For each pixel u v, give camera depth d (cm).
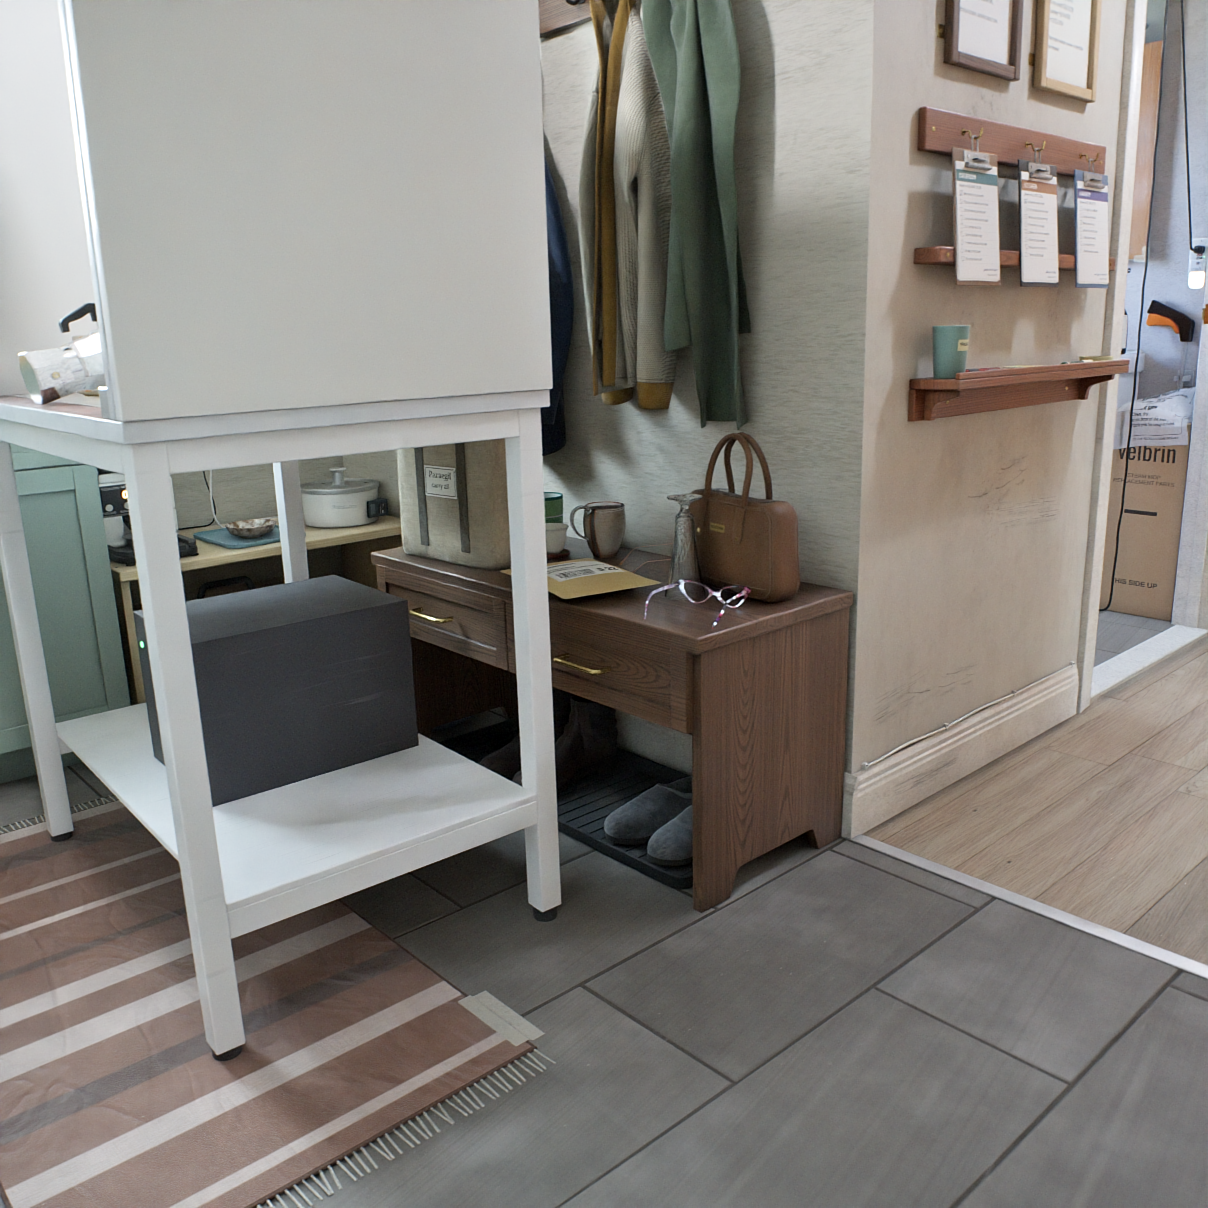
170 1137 128.8
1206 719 254.4
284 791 172.8
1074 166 214.7
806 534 196.9
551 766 170.7
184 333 121.1
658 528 225.7
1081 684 259.1
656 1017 150.9
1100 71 219.0
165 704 129.0
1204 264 333.3
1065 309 225.3
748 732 177.3
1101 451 244.8
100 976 162.2
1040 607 240.7
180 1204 118.5
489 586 202.2
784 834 189.3
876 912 176.2
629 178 191.2
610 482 234.2
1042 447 228.5
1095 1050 140.7
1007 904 177.4
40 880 191.7
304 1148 126.8
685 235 188.9
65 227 192.7
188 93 116.6
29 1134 129.4
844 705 195.0
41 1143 127.9
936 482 202.2
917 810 212.2
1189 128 330.7
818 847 197.5
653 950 167.4
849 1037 145.5
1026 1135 126.6
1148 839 197.2
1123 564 343.6
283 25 121.9
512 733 257.2
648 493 226.0
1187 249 338.1
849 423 185.4
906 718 209.5
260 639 167.7
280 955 167.1
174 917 178.7
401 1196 120.2
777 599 181.1
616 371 207.5
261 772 171.7
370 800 168.7
